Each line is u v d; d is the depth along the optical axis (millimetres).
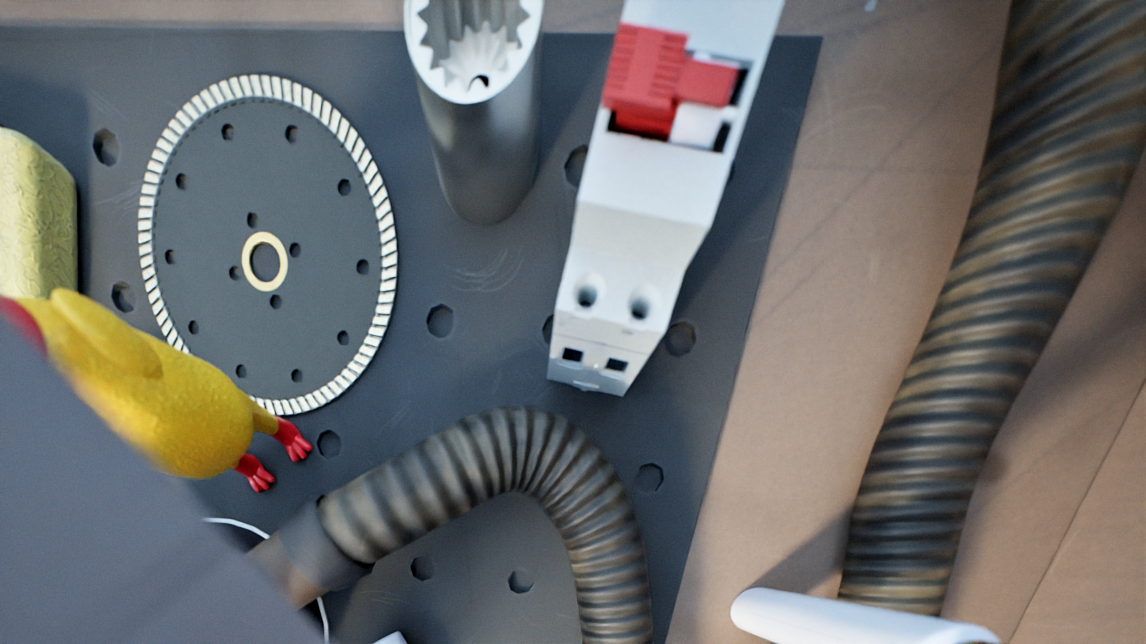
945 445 134
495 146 127
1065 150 107
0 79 163
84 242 176
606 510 147
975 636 95
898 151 140
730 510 177
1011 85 111
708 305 155
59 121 165
